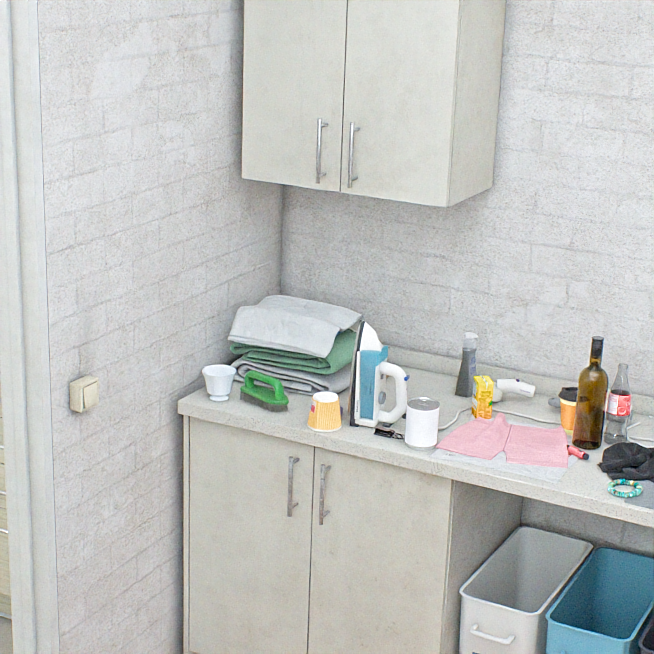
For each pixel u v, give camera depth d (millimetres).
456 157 3349
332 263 3920
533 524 3847
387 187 3409
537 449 3320
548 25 3430
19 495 3191
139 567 3599
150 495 3582
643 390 3580
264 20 3442
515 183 3589
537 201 3574
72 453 3231
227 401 3565
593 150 3464
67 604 3328
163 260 3432
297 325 3599
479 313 3743
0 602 4205
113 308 3273
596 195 3494
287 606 3613
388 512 3378
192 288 3581
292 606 3605
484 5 3331
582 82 3429
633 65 3357
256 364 3671
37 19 2835
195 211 3525
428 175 3347
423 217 3743
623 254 3503
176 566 3774
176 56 3318
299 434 3403
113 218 3206
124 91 3153
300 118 3472
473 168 3468
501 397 3627
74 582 3338
